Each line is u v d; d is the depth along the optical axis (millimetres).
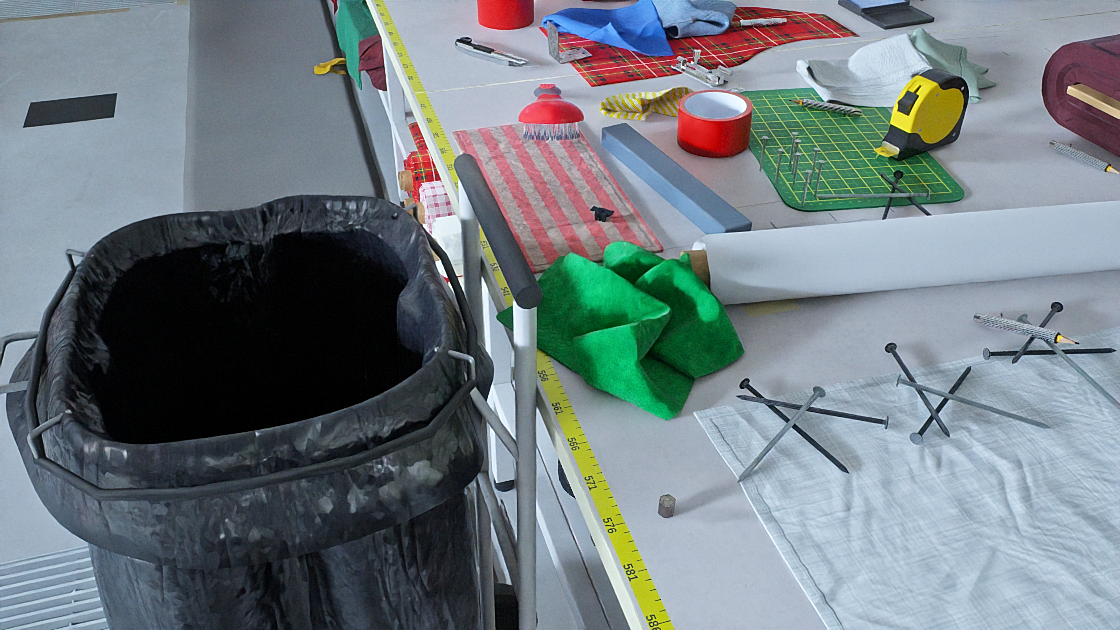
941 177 1284
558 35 1561
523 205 1218
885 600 747
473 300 1156
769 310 1050
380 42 2938
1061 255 1057
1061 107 1400
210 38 4075
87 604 1819
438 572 985
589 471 856
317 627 994
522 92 1502
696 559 780
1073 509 823
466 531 1035
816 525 807
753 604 745
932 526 807
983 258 1044
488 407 946
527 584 1107
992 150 1354
